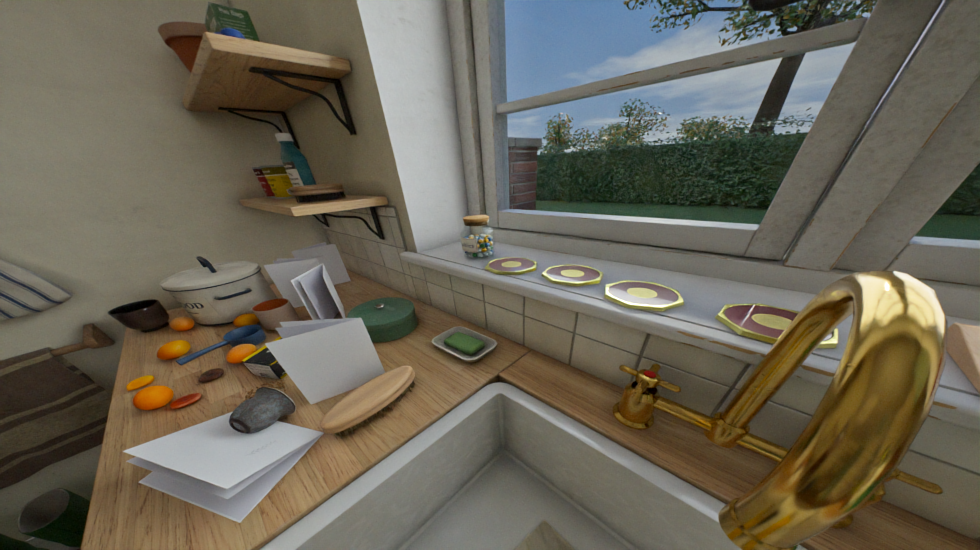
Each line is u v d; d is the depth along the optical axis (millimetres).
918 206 315
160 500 345
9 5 550
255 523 316
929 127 280
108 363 830
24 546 776
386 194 676
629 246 535
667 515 350
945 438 246
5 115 588
